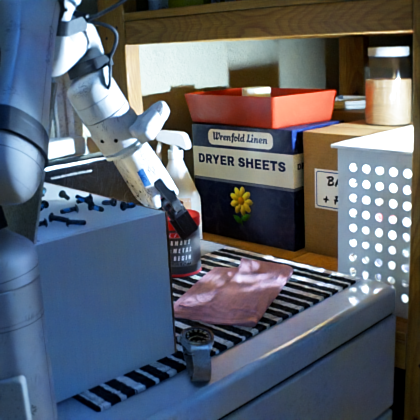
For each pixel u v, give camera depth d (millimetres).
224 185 1550
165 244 759
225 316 877
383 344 983
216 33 1174
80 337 695
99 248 697
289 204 1427
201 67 1786
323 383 875
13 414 555
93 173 1317
